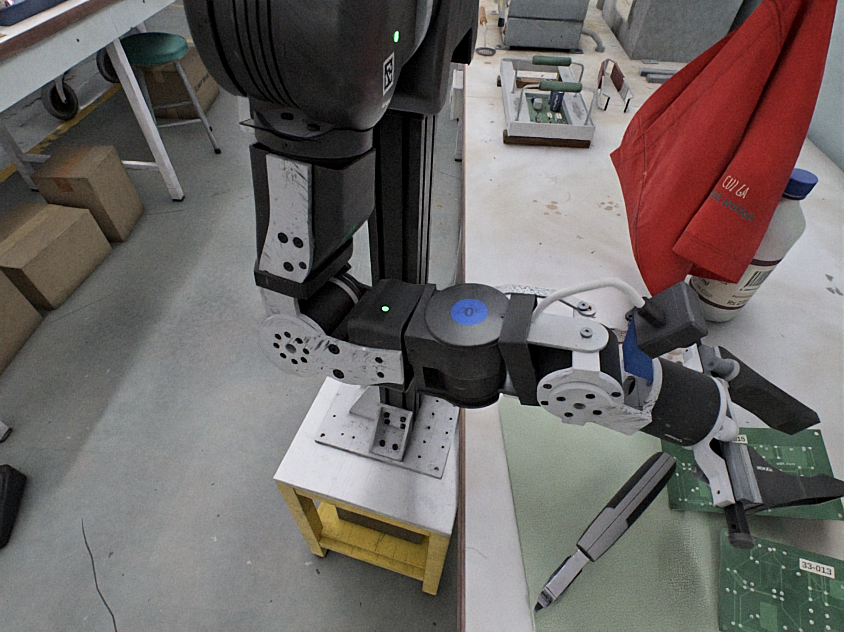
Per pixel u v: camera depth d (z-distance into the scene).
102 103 2.740
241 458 1.293
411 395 0.754
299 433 0.840
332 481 0.783
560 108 0.973
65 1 1.443
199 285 1.749
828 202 0.828
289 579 1.097
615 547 0.418
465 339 0.305
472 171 0.858
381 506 0.758
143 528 1.162
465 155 0.898
